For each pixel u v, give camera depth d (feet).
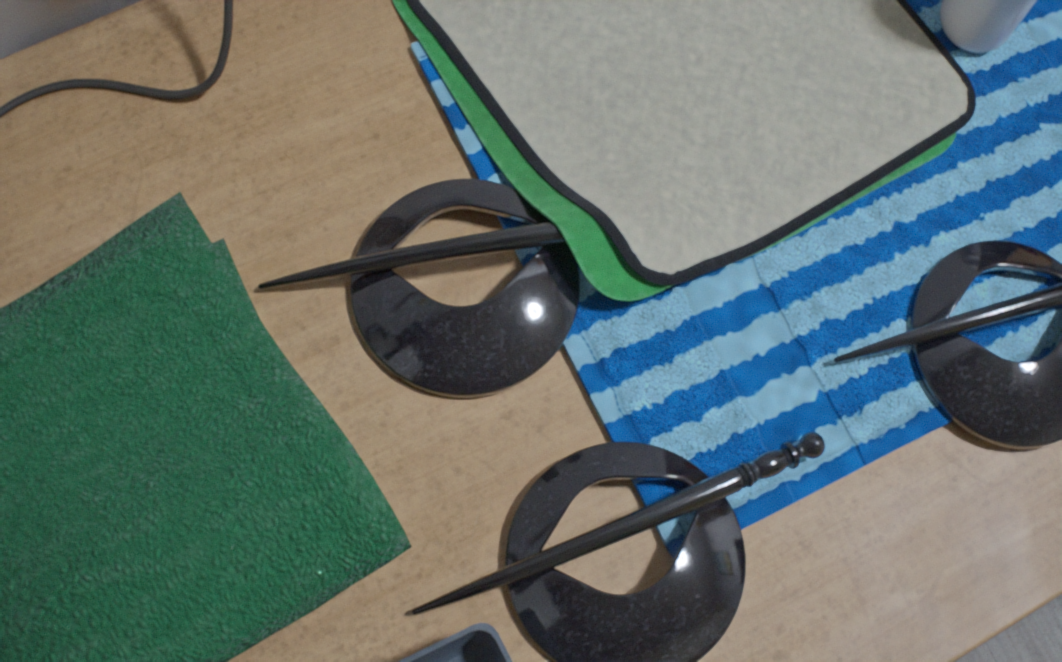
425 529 1.430
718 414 1.492
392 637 1.386
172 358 1.397
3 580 1.294
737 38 1.659
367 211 1.552
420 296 1.472
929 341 1.524
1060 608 4.416
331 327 1.499
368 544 1.326
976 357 1.505
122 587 1.274
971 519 1.489
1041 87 1.691
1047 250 1.606
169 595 1.275
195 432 1.360
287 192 1.551
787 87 1.641
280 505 1.314
